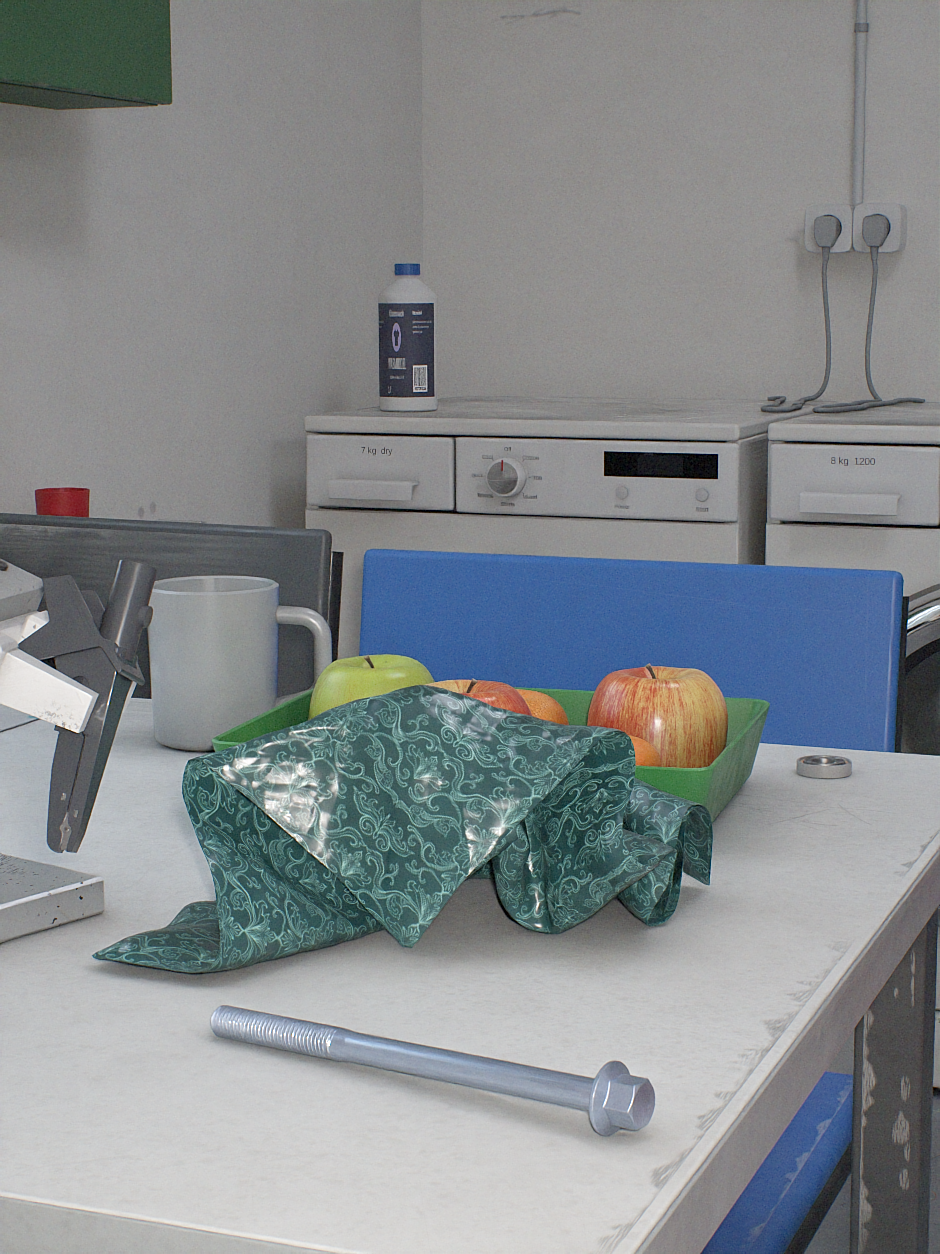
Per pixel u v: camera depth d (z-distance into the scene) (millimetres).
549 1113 746
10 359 2477
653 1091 724
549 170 3444
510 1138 724
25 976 896
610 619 1660
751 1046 810
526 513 2888
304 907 920
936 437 2700
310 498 2997
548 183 3448
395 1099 759
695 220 3372
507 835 912
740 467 2786
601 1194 679
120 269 2685
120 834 1127
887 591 1585
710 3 3315
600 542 2859
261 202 3016
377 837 930
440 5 3469
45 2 2231
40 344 2531
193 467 2880
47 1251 677
